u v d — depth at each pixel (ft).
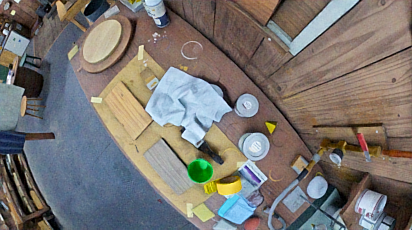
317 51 0.813
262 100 2.009
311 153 2.054
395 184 0.460
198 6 1.552
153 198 4.650
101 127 4.813
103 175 4.695
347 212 0.844
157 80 1.979
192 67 2.040
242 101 1.771
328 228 1.715
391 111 0.432
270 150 1.965
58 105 4.883
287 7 0.765
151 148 1.914
